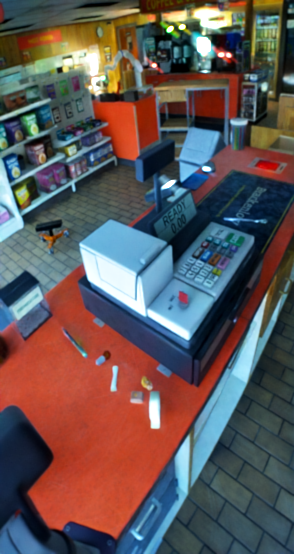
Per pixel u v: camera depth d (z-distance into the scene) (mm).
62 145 3625
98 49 8548
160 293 686
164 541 1092
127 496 506
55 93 3479
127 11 7339
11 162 3153
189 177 1500
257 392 1536
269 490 1168
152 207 1327
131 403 652
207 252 759
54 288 999
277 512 1097
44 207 3650
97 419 633
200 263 730
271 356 1687
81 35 7910
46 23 6257
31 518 140
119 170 4286
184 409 623
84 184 4073
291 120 2501
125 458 561
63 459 572
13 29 5703
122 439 592
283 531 1041
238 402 1515
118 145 4313
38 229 2824
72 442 598
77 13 5828
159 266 654
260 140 2097
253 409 1469
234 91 5007
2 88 4783
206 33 4942
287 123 2541
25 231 3320
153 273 642
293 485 1161
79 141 3893
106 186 3910
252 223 1119
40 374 742
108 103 3990
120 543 674
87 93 4045
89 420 633
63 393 693
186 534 1100
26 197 3387
